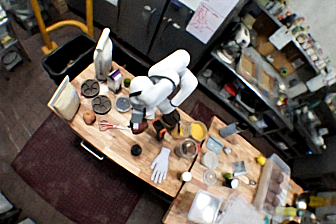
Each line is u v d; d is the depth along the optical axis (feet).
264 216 3.218
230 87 7.122
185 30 4.819
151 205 4.967
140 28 5.663
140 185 5.109
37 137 4.259
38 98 4.792
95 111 2.782
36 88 4.880
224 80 7.974
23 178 3.505
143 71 4.309
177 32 5.040
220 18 3.875
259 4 4.305
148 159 2.891
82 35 3.839
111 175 4.911
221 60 5.587
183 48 5.480
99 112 2.806
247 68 6.153
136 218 4.565
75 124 2.598
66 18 6.742
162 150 2.993
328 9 3.272
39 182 3.719
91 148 4.975
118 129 2.904
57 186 3.953
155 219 4.779
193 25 4.510
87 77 3.059
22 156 3.756
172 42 5.510
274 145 8.977
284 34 4.571
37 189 3.592
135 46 6.654
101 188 4.586
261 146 8.379
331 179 5.708
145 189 5.133
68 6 6.779
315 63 4.578
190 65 5.970
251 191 3.395
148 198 5.041
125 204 4.658
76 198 4.064
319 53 4.424
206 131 3.496
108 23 6.351
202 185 3.003
